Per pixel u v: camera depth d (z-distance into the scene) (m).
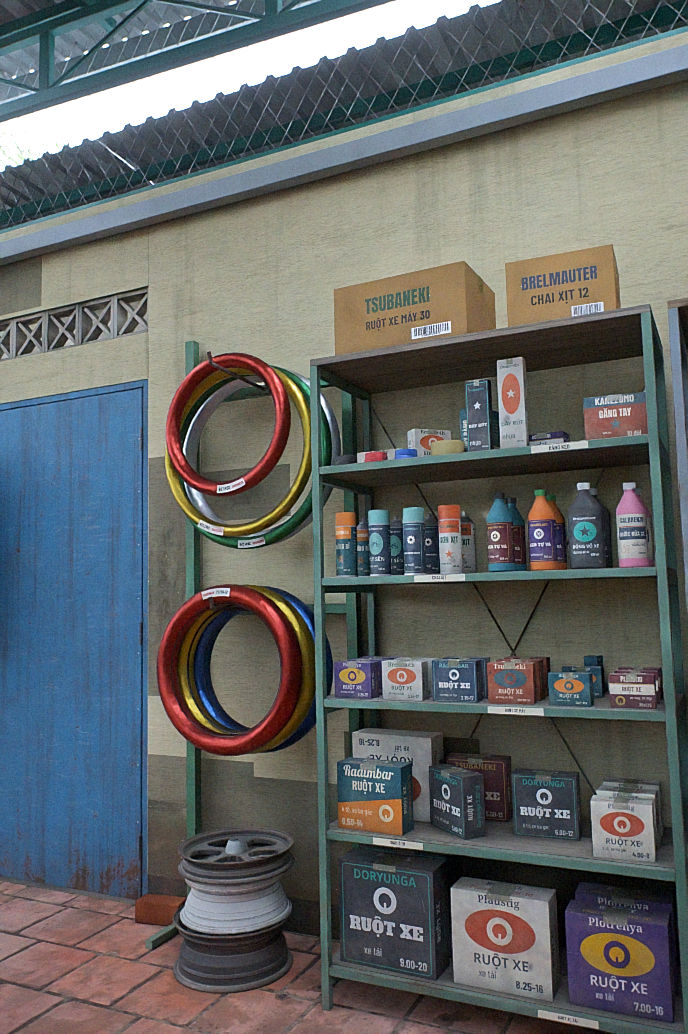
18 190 4.222
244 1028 2.235
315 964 2.614
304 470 2.685
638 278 2.536
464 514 2.485
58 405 3.567
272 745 2.666
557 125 2.689
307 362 3.032
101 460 3.434
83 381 3.511
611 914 2.086
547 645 2.566
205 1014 2.316
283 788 2.930
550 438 2.406
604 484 2.530
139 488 3.333
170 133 3.744
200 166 3.995
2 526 3.655
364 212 2.978
